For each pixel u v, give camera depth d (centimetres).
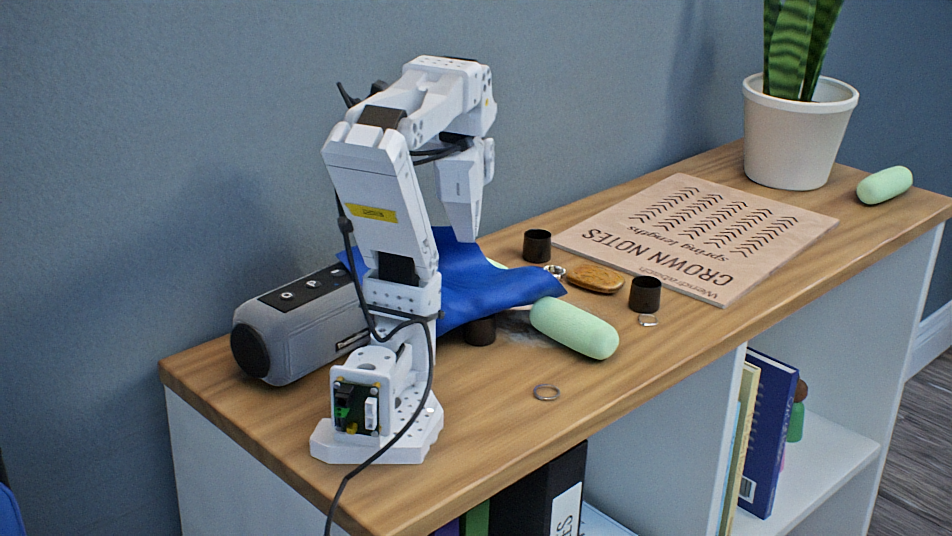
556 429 81.4
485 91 82.1
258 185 92.2
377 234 75.1
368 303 79.6
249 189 91.7
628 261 107.3
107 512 92.8
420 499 73.3
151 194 85.0
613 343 89.7
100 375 87.4
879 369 139.2
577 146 122.7
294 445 78.4
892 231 117.7
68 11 75.1
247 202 92.0
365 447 76.0
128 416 90.9
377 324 81.6
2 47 72.7
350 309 87.0
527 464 79.0
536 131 116.5
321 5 90.4
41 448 85.8
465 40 104.0
